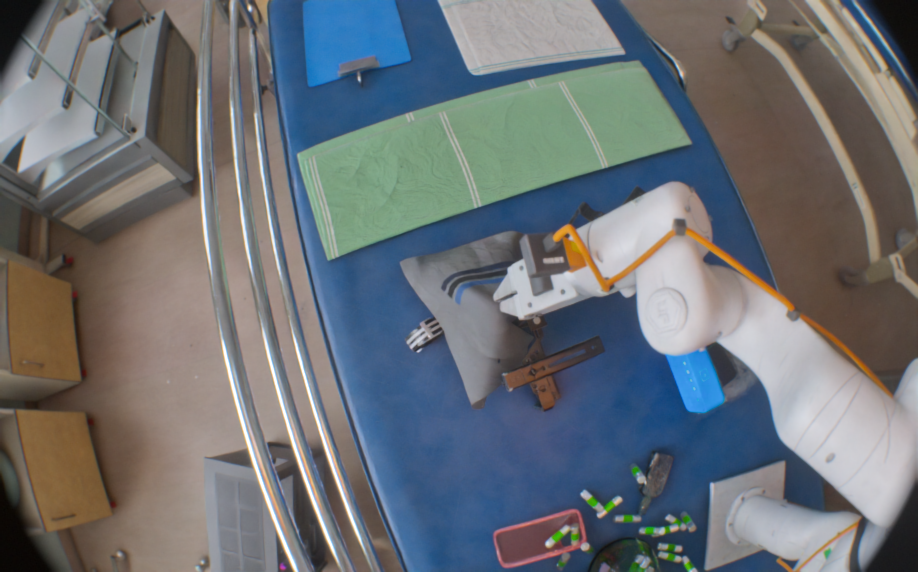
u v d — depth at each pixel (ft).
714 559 2.046
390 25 2.969
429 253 2.550
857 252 5.077
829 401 0.742
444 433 2.340
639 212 1.212
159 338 4.836
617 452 2.289
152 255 5.095
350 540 4.314
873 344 4.723
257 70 3.033
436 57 2.895
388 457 2.310
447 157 2.656
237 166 2.293
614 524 2.184
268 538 2.934
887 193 5.359
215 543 2.898
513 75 2.851
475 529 2.201
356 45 2.924
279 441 4.576
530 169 2.634
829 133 4.407
